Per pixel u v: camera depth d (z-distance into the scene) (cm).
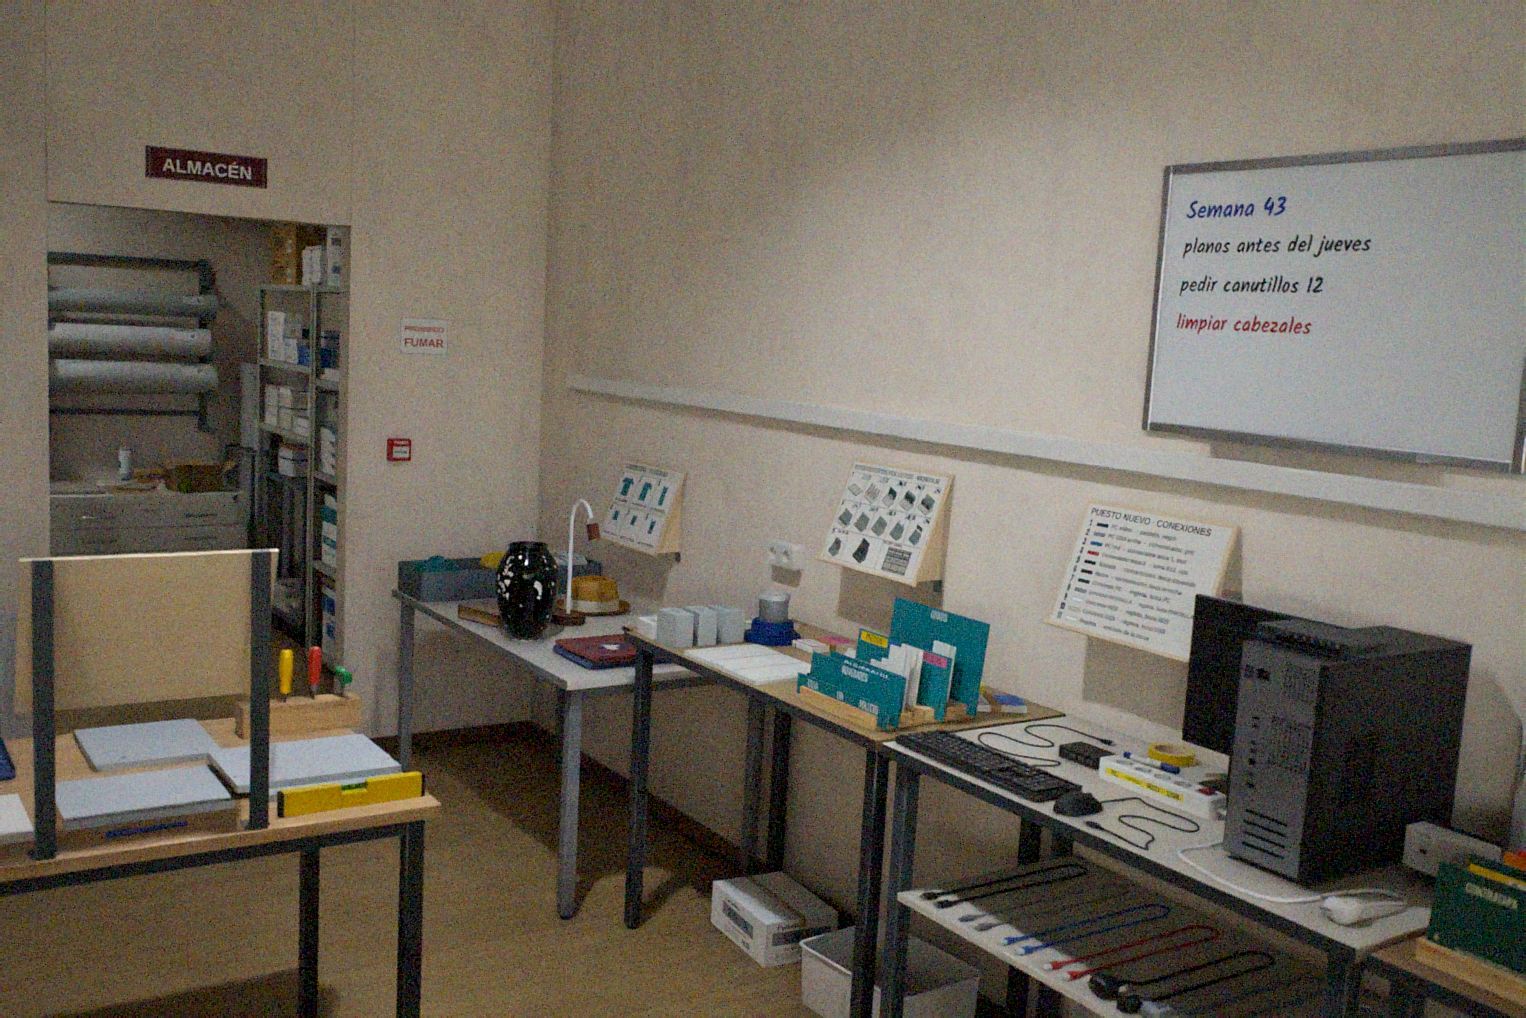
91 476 811.6
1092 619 337.4
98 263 798.5
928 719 342.7
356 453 567.9
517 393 601.9
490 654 611.6
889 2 410.3
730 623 415.8
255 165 531.9
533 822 520.4
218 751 314.4
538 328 603.0
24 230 493.7
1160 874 258.8
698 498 504.7
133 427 820.2
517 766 583.5
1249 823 267.0
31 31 486.6
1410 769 262.3
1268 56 306.0
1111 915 317.9
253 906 435.4
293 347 745.9
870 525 411.7
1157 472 328.9
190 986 382.9
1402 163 280.1
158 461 830.1
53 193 497.0
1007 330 374.0
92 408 807.0
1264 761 256.0
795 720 458.8
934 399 398.7
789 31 451.5
